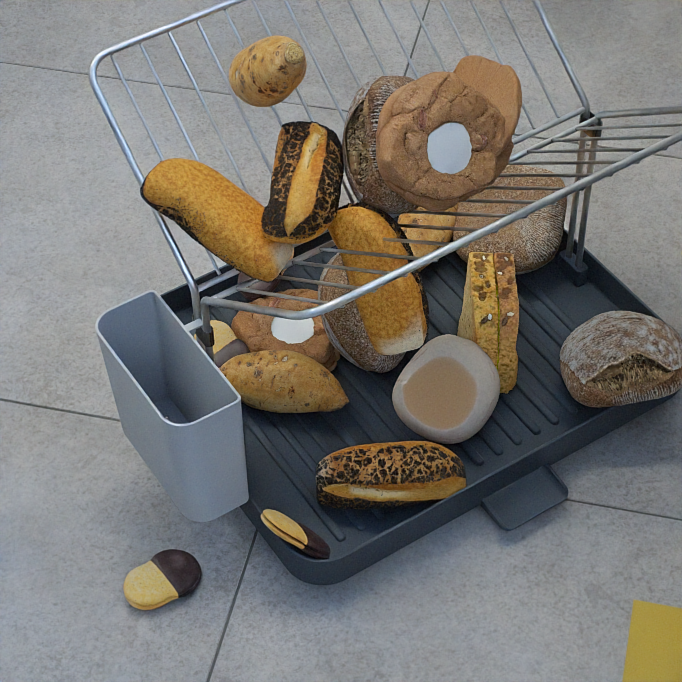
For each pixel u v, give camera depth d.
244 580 1.368
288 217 1.234
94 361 1.529
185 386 1.360
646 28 1.844
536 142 1.721
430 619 1.341
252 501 1.356
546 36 1.837
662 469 1.438
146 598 1.340
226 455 1.283
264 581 1.367
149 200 1.251
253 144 1.725
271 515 1.316
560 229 1.522
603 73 1.793
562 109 1.755
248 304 1.188
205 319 1.287
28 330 1.556
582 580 1.364
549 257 1.518
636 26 1.847
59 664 1.318
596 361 1.400
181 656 1.321
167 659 1.320
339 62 1.812
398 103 1.245
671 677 1.302
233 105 1.767
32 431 1.476
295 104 1.769
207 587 1.364
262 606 1.351
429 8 1.873
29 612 1.351
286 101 1.770
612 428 1.437
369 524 1.378
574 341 1.431
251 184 1.685
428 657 1.318
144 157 1.714
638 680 1.301
